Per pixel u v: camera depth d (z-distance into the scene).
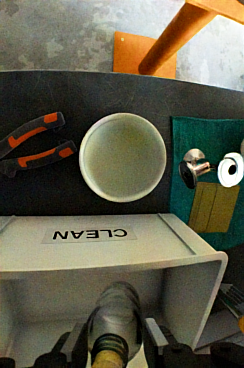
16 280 0.309
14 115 0.240
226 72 1.196
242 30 1.125
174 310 0.328
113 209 0.319
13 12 0.802
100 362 0.066
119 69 1.026
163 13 0.986
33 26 0.854
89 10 0.894
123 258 0.196
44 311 0.343
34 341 0.298
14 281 0.308
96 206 0.310
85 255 0.196
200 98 0.299
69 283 0.337
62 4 0.850
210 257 0.204
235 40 1.138
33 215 0.288
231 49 1.152
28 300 0.327
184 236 0.255
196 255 0.200
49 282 0.326
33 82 0.234
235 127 0.330
